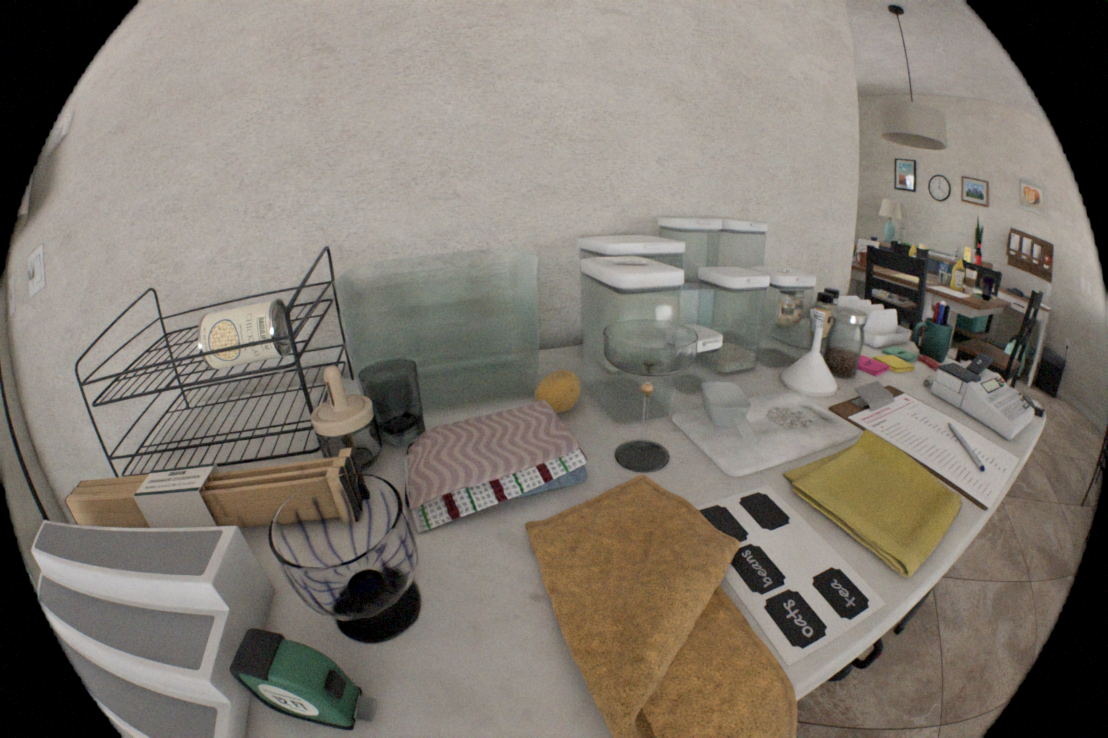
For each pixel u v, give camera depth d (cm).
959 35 106.3
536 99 69.3
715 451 49.6
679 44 70.7
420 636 28.3
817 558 32.6
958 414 52.9
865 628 24.4
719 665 22.8
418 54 59.6
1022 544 83.6
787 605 28.5
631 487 44.9
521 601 31.9
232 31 44.3
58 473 57.8
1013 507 103.4
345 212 67.7
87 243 47.5
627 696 20.6
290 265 68.0
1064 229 136.4
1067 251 140.8
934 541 29.3
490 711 22.7
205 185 56.0
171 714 13.9
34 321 43.5
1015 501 105.9
